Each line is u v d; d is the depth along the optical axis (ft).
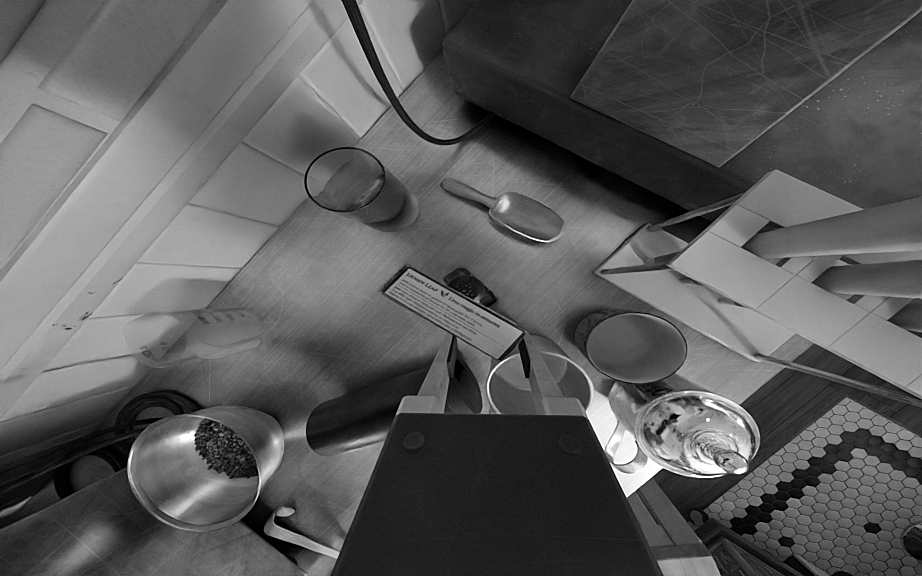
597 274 0.920
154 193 0.719
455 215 1.022
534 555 0.167
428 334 1.030
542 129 0.877
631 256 0.902
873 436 3.338
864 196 0.614
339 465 1.071
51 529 0.817
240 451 0.999
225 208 0.893
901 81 0.608
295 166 0.965
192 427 1.047
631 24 0.469
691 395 0.679
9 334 0.712
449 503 0.197
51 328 0.776
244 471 1.010
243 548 0.997
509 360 0.986
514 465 0.223
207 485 1.014
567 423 0.263
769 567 3.022
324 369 1.084
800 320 0.472
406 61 0.971
